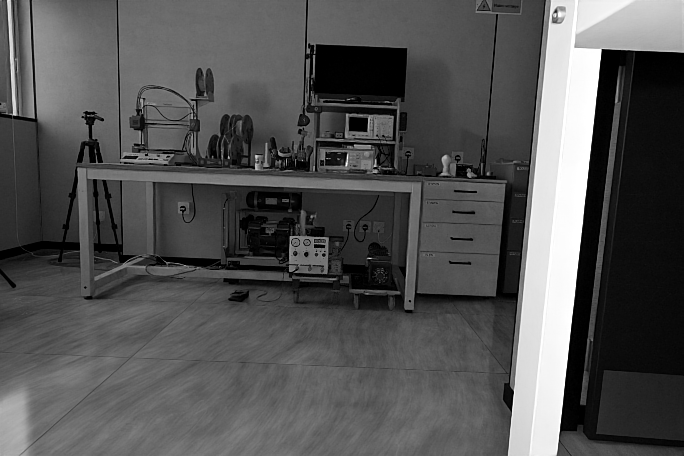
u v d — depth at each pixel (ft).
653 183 4.174
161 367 5.759
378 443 4.361
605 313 4.354
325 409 4.930
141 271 9.696
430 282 9.329
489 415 4.951
